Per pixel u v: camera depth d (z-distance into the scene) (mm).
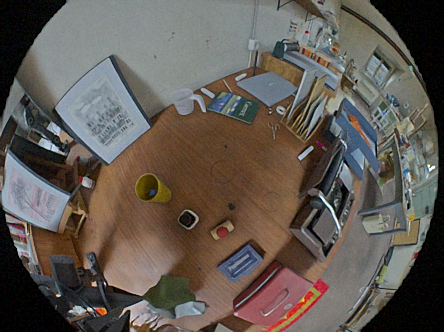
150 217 340
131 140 448
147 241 306
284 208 345
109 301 75
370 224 662
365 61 1047
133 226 324
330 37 1159
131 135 437
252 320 140
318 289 565
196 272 271
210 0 214
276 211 343
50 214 148
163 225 331
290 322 396
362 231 750
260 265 275
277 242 303
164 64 378
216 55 498
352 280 446
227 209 352
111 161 420
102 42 145
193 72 503
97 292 74
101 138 341
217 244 310
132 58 270
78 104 209
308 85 364
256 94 535
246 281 254
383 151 790
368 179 1042
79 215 313
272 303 165
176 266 277
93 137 312
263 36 534
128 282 227
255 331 138
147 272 258
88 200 349
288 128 464
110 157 409
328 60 508
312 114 414
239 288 244
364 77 1518
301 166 402
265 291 187
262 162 412
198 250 302
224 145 441
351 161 374
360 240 703
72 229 252
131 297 124
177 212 349
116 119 353
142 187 303
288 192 366
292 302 154
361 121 366
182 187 382
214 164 412
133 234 312
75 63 119
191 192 375
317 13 309
